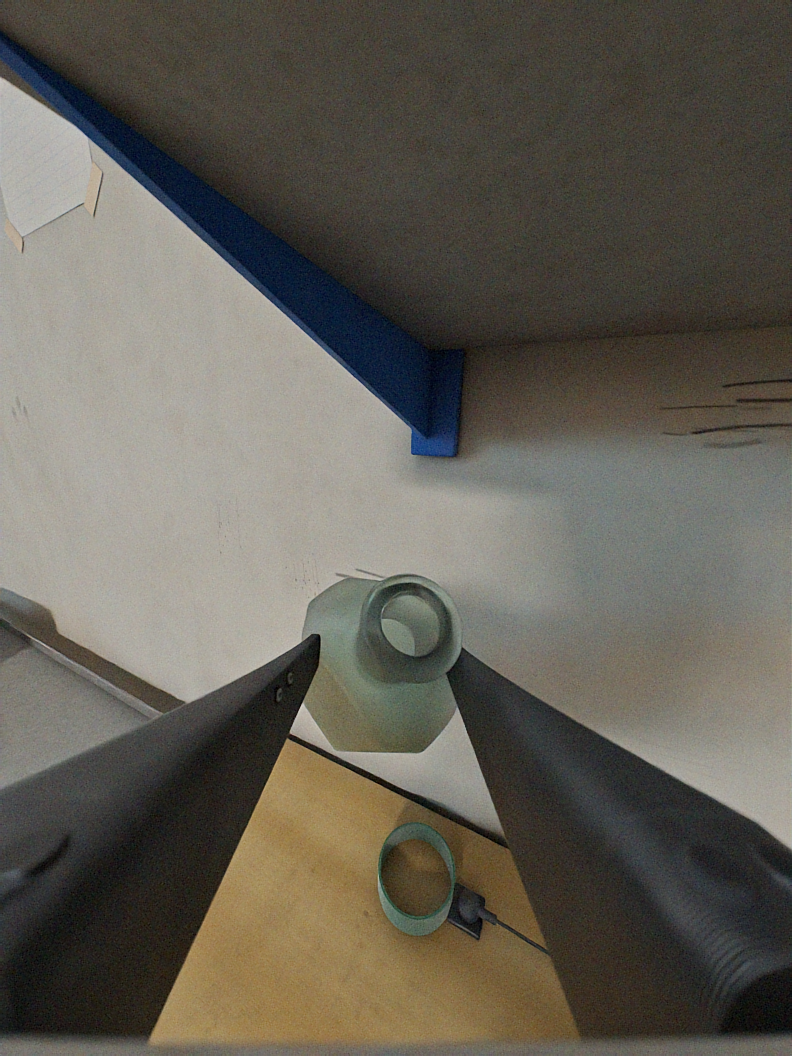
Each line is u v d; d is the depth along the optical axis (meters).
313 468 0.311
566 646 0.251
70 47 0.050
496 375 0.228
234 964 0.233
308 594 0.352
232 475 0.358
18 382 0.508
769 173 0.069
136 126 0.064
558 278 0.119
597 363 0.203
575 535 0.230
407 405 0.203
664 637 0.222
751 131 0.060
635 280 0.118
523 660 0.268
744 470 0.186
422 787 0.349
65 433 0.484
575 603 0.241
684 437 0.194
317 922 0.255
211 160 0.072
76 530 0.541
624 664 0.237
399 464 0.273
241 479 0.354
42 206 0.387
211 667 0.466
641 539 0.215
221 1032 0.205
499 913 0.264
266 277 0.098
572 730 0.052
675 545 0.208
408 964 0.236
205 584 0.425
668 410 0.194
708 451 0.191
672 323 0.158
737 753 0.220
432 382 0.233
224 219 0.084
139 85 0.056
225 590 0.411
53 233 0.390
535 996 0.224
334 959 0.237
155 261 0.333
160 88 0.056
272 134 0.065
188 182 0.075
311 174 0.075
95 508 0.498
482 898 0.269
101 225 0.353
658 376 0.192
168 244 0.321
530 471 0.233
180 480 0.397
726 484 0.191
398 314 0.160
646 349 0.191
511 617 0.264
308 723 0.404
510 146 0.066
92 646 0.624
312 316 0.117
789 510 0.182
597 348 0.201
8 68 0.053
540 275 0.117
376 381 0.165
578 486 0.223
